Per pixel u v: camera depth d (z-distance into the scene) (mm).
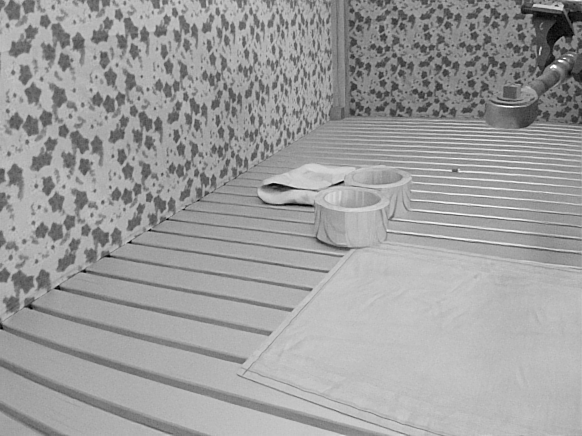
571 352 408
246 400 387
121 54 637
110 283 577
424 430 344
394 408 366
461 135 1182
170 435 353
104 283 578
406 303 499
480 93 1338
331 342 446
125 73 649
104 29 603
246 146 987
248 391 393
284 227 707
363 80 1453
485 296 503
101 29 598
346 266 582
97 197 626
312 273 572
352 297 516
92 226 623
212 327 480
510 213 709
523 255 584
